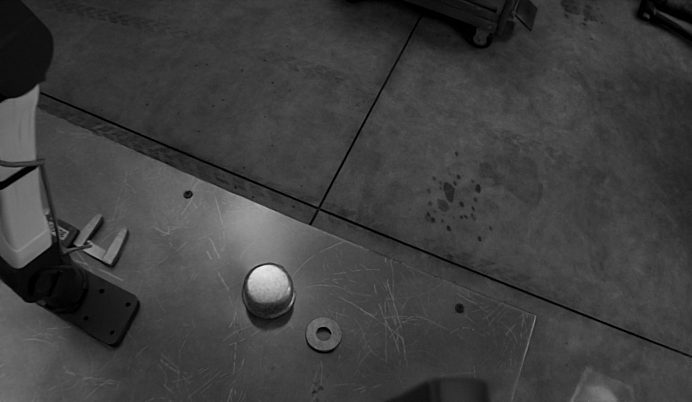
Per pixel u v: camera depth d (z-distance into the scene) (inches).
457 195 74.04
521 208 73.99
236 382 24.42
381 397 24.73
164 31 85.36
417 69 85.59
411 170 75.40
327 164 74.58
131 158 30.12
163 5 88.76
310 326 25.98
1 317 24.36
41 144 30.02
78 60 80.76
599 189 77.16
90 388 23.30
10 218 18.37
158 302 25.99
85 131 30.79
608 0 103.76
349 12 91.27
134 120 75.47
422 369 25.60
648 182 79.01
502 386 25.43
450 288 27.94
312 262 27.98
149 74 80.21
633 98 88.54
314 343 25.56
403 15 92.25
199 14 88.07
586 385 61.54
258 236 28.43
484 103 83.33
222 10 88.98
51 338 24.26
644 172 79.96
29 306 24.92
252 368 24.85
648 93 89.87
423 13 93.14
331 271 27.82
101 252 26.71
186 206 28.90
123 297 25.47
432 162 76.45
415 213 71.95
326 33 87.94
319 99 80.38
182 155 73.14
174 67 81.33
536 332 64.78
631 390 61.43
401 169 75.33
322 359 25.43
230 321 25.93
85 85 78.15
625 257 71.52
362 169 74.70
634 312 67.20
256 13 89.17
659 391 61.48
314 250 28.33
